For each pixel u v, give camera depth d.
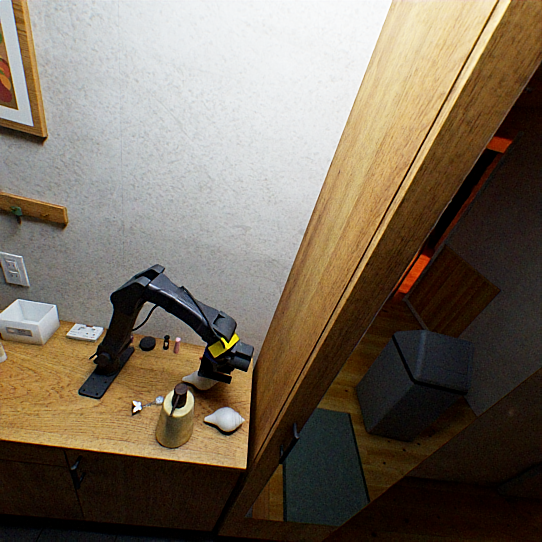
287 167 0.703
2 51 0.563
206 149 0.680
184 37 0.563
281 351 0.756
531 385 1.207
